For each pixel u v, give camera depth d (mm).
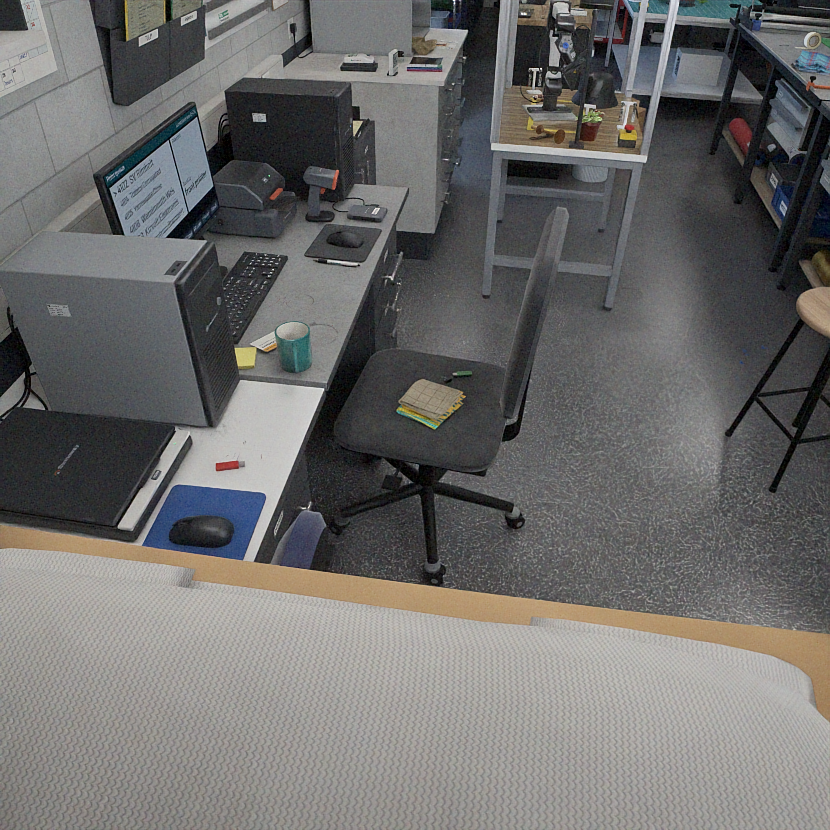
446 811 130
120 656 153
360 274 1998
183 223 1826
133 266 1282
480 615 256
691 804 131
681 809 131
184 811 129
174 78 2207
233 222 2145
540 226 3968
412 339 3065
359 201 2394
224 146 2656
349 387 2457
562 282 3474
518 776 135
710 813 130
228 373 1505
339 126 2199
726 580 2092
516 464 2471
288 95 2160
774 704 149
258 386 1593
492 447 1852
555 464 2473
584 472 2444
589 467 2464
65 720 141
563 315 3236
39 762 135
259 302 1849
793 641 248
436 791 133
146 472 1308
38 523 1245
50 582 173
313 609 171
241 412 1521
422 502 2174
